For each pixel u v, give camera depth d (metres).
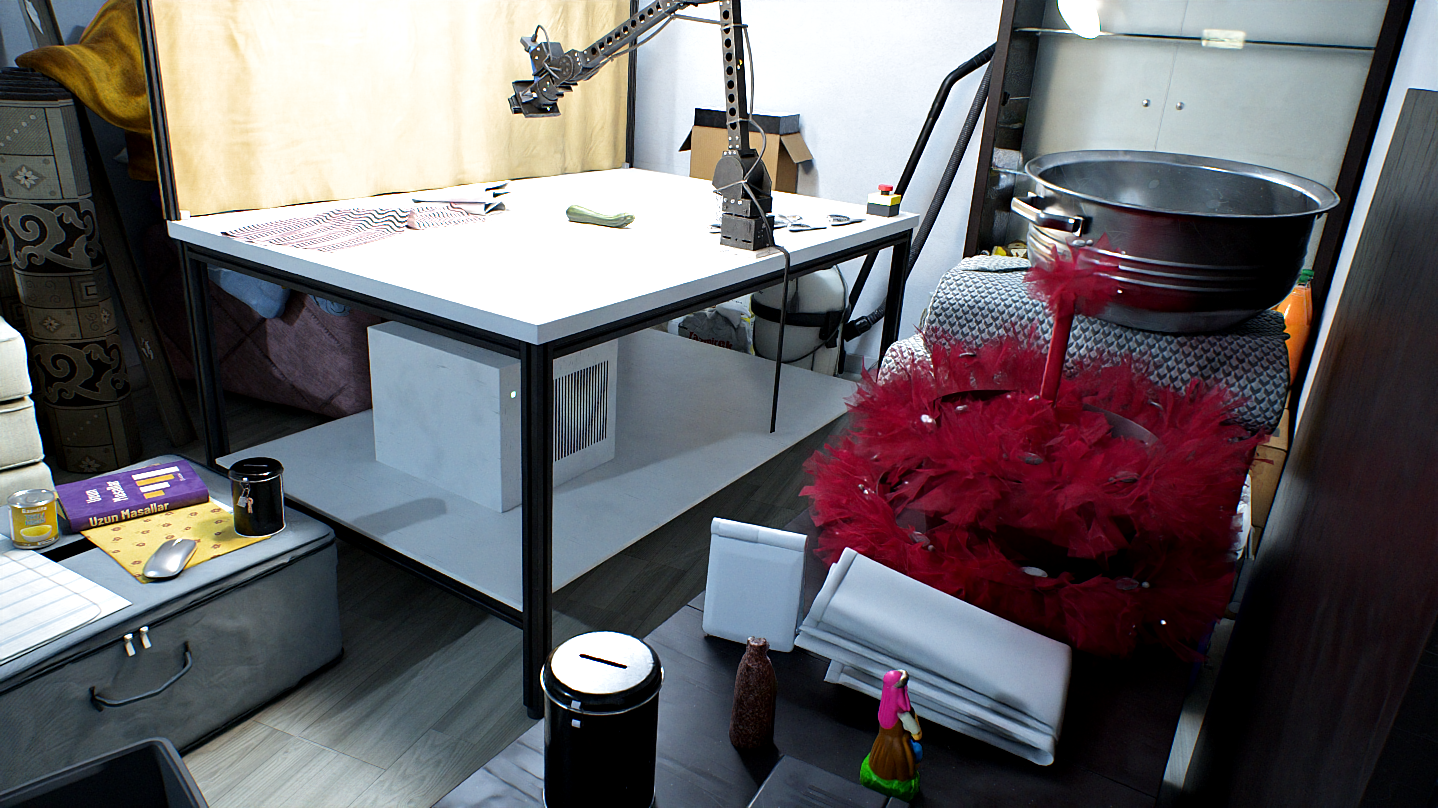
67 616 1.454
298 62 2.157
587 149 3.037
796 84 3.480
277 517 1.723
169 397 2.708
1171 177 1.411
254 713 1.724
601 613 2.090
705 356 3.066
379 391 2.121
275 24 2.088
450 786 1.592
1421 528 0.383
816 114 3.486
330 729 1.699
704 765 0.776
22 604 1.474
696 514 2.549
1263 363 1.195
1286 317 2.400
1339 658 0.482
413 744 1.677
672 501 2.105
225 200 2.100
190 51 1.954
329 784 1.578
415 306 1.618
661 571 2.268
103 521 1.704
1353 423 0.737
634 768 0.693
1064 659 0.877
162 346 2.693
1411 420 0.482
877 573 0.916
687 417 2.570
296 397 2.912
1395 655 0.361
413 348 2.017
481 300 1.574
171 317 2.987
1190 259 1.133
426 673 1.860
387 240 1.941
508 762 0.765
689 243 2.109
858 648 0.860
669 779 0.759
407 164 2.463
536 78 2.323
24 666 1.361
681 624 0.959
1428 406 0.447
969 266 1.475
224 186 2.090
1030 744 0.798
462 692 1.815
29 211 2.303
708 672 0.890
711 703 0.849
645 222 2.305
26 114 2.237
